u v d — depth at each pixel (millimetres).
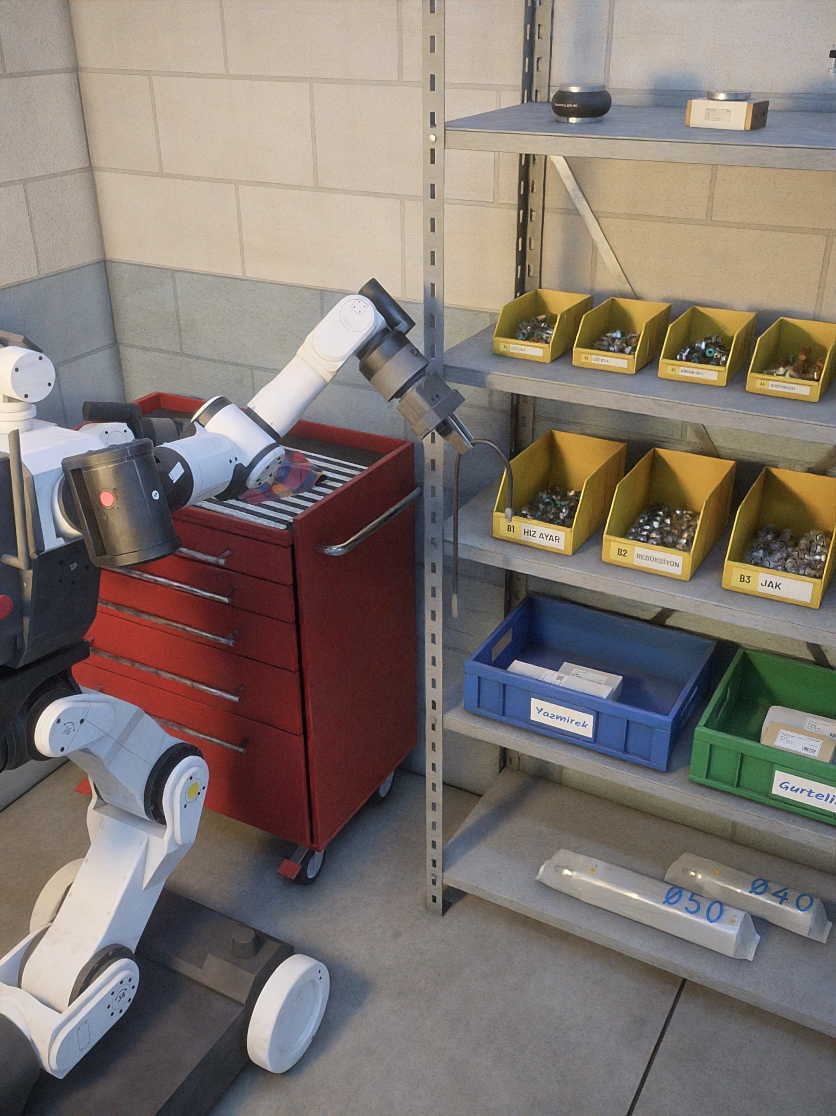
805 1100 1992
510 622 2228
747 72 1780
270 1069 1976
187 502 1491
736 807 1897
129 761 1808
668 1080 2027
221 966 2003
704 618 2221
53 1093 1825
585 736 2019
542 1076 2035
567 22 1881
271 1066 1972
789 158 1439
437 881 2340
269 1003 1958
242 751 2242
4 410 1475
